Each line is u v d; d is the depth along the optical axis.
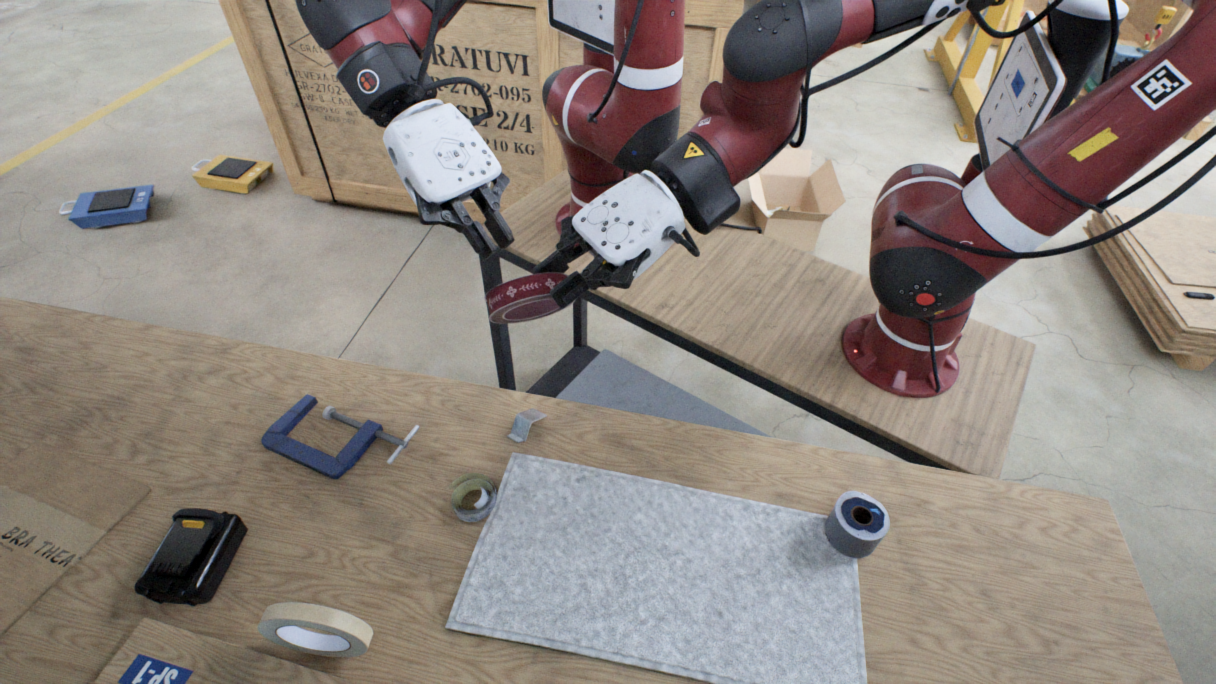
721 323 1.188
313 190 2.654
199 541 0.743
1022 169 0.653
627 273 0.666
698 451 0.925
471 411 0.960
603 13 1.048
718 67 1.961
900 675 0.718
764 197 2.916
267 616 0.637
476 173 0.692
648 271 1.289
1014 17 3.307
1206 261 2.418
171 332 1.052
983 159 0.857
